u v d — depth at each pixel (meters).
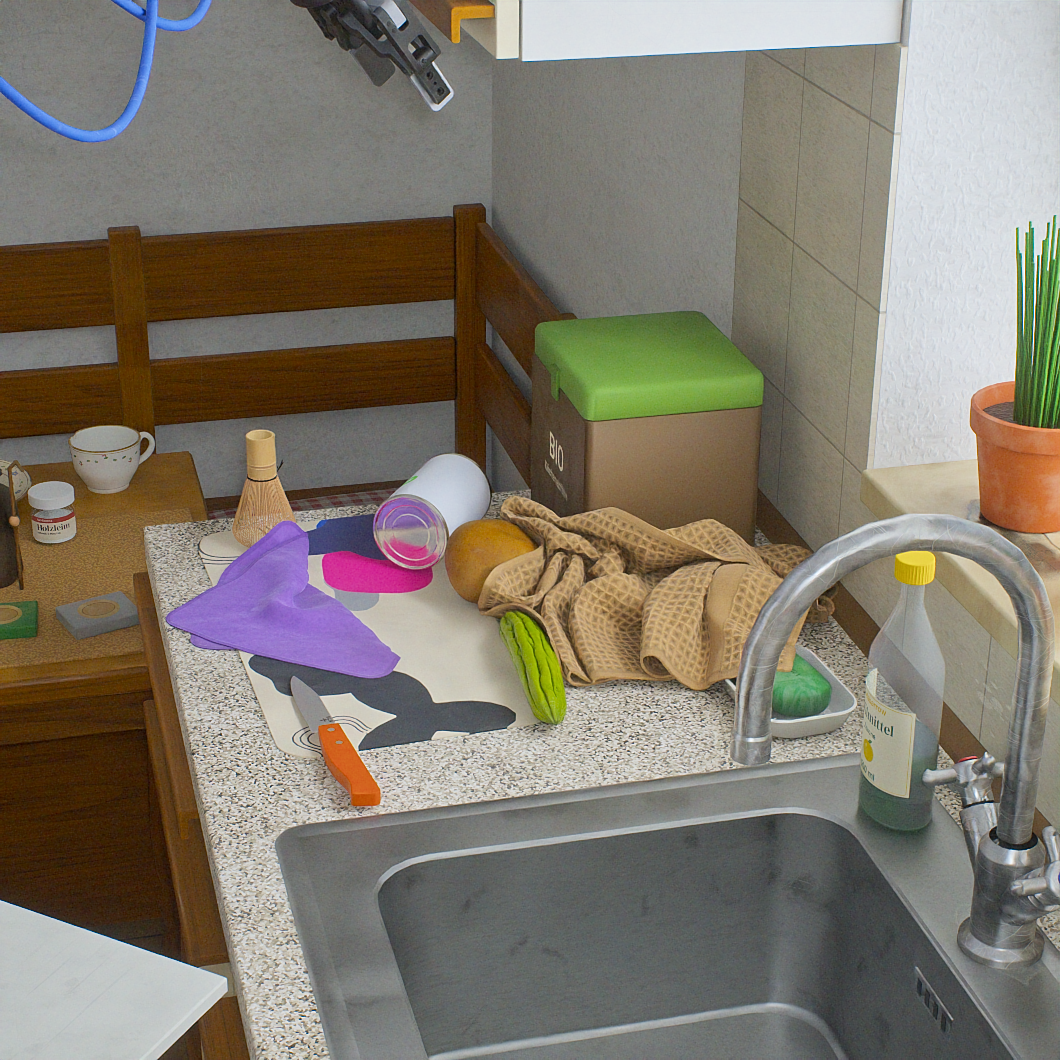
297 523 2.059
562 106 2.687
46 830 2.812
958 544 1.288
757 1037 1.623
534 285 2.805
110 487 2.533
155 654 1.915
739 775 1.639
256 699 1.749
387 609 1.894
